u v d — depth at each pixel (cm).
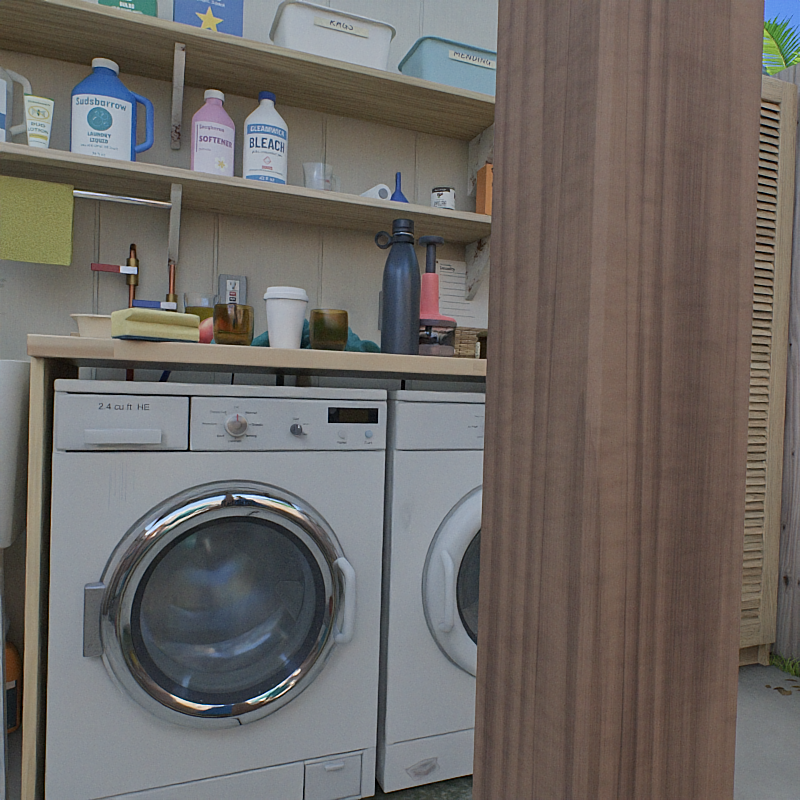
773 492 198.8
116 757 110.2
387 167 195.6
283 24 163.4
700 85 26.6
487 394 32.8
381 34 169.3
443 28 201.3
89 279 165.9
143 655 108.4
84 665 108.0
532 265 29.1
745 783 139.1
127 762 110.9
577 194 26.2
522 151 30.2
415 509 130.0
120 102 151.8
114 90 151.2
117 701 110.0
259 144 163.2
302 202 164.7
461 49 178.0
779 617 202.3
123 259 168.8
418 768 132.0
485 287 208.6
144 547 106.6
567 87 27.0
